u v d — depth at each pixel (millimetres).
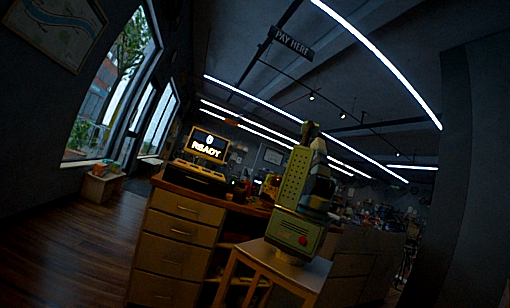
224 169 10251
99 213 1706
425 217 7700
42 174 1076
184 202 967
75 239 1105
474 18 1329
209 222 1014
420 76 2814
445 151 1801
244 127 10423
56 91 1012
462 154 1581
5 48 466
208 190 1040
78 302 640
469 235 1238
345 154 10631
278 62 4379
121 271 1092
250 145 11554
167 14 2198
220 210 1039
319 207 770
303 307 538
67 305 576
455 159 1651
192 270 964
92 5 966
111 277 978
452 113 1810
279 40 2056
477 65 1530
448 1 1376
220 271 1112
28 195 928
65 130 1276
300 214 756
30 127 844
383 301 1768
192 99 9762
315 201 778
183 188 969
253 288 1004
